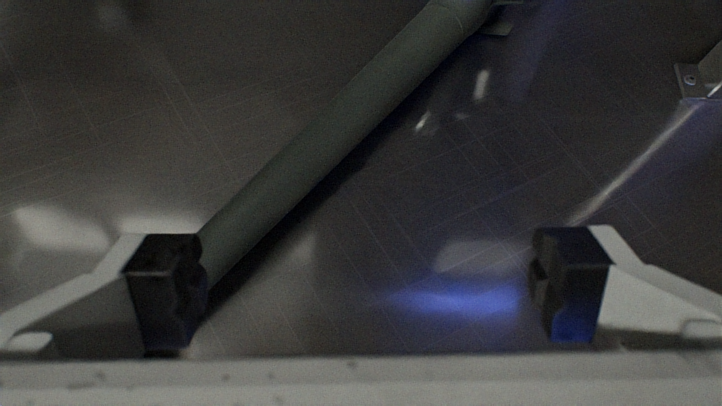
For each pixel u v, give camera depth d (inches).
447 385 2.35
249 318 9.29
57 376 2.46
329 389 2.35
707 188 11.26
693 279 10.34
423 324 9.51
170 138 10.63
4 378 2.46
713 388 2.32
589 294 3.93
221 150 10.62
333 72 11.70
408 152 11.00
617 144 11.54
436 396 2.30
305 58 11.80
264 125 10.95
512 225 10.50
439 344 9.39
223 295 9.40
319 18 12.32
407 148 11.04
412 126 11.28
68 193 9.95
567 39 12.71
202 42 11.71
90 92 10.92
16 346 3.07
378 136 11.10
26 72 10.99
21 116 10.55
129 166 10.29
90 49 11.37
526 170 11.07
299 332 9.26
